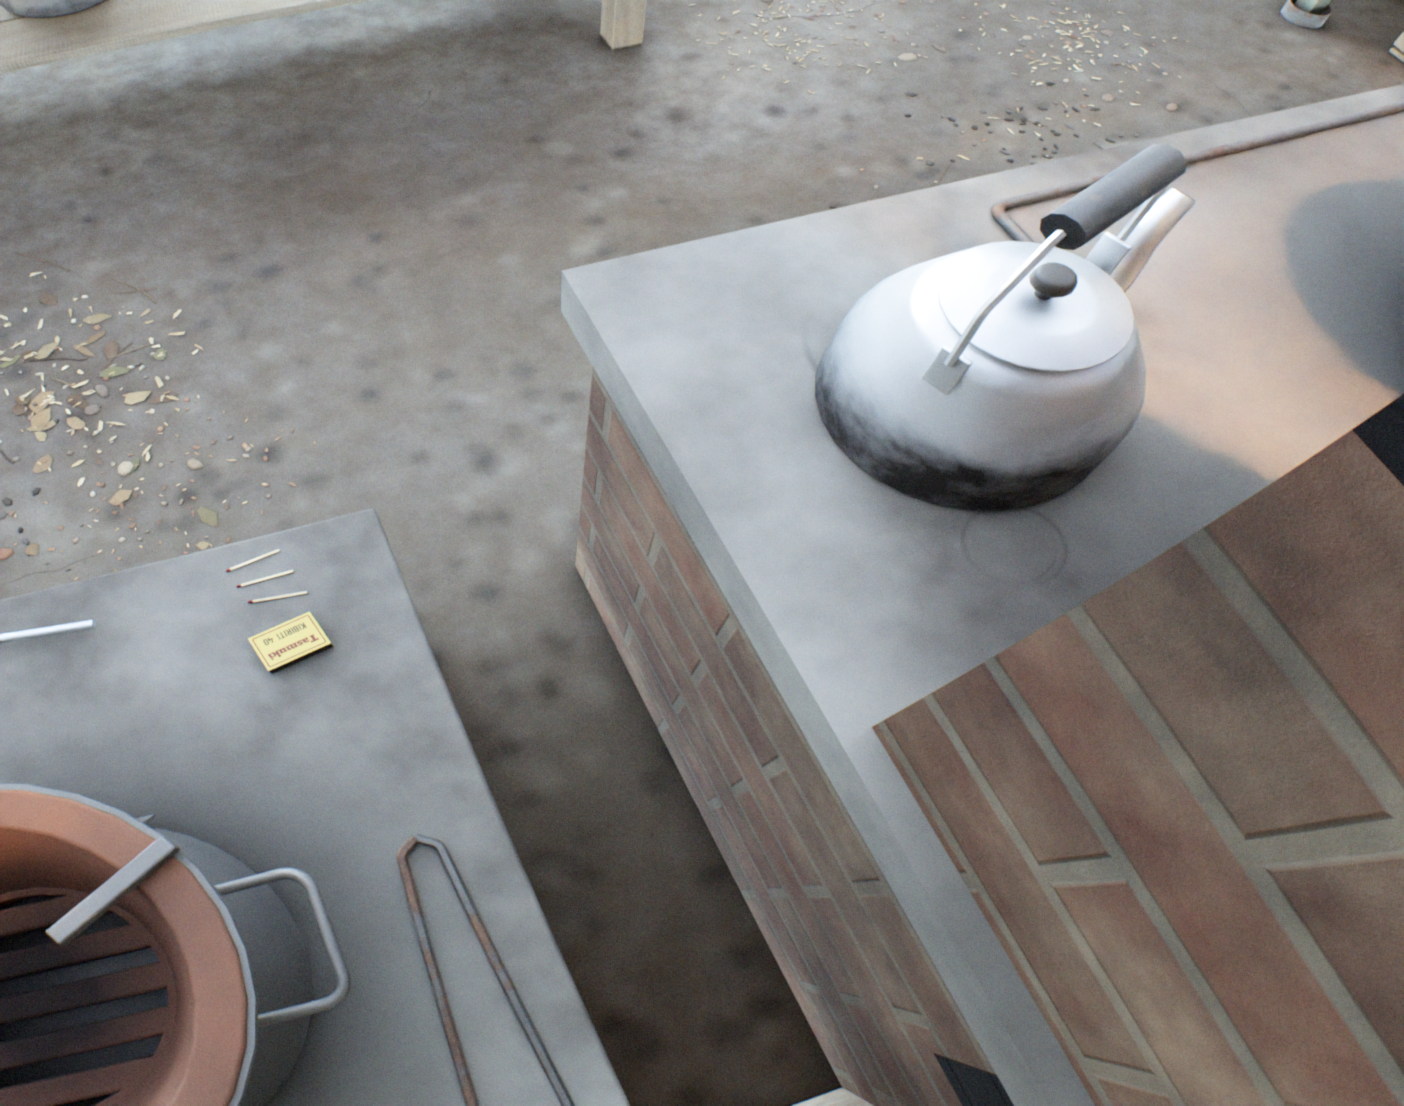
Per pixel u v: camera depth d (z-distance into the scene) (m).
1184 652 0.303
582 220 1.754
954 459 0.610
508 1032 0.678
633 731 1.238
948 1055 0.632
